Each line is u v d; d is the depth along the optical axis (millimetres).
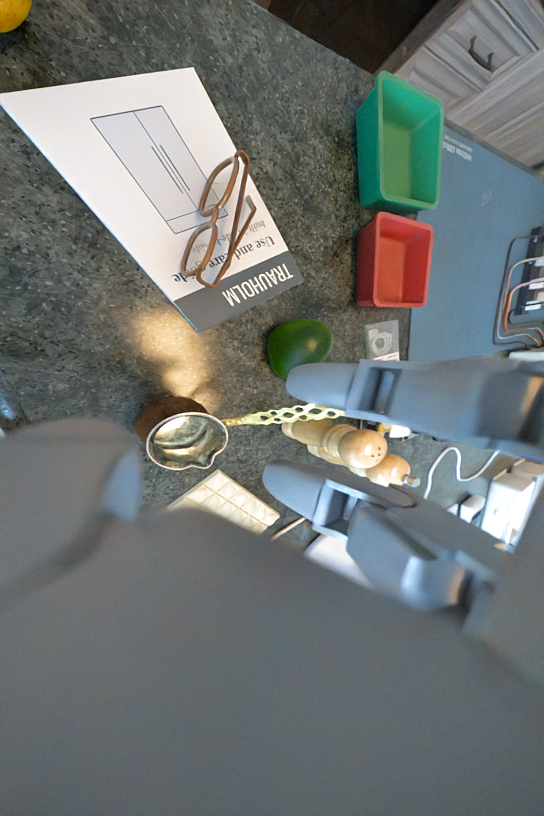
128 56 180
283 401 325
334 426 271
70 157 175
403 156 315
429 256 337
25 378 197
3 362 189
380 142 257
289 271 276
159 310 230
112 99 177
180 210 214
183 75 192
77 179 179
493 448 54
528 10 807
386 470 264
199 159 211
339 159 278
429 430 66
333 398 89
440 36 859
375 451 233
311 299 306
